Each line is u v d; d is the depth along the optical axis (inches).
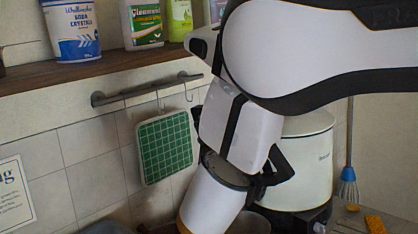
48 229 34.58
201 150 20.03
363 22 7.08
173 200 45.00
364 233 39.61
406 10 6.52
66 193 35.24
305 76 8.23
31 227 33.41
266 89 8.97
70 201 35.66
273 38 8.23
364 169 75.27
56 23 27.67
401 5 6.57
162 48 33.28
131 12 31.37
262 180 17.77
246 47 8.75
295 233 40.89
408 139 66.99
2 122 30.72
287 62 8.25
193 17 42.99
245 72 9.10
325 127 38.14
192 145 42.15
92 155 36.44
